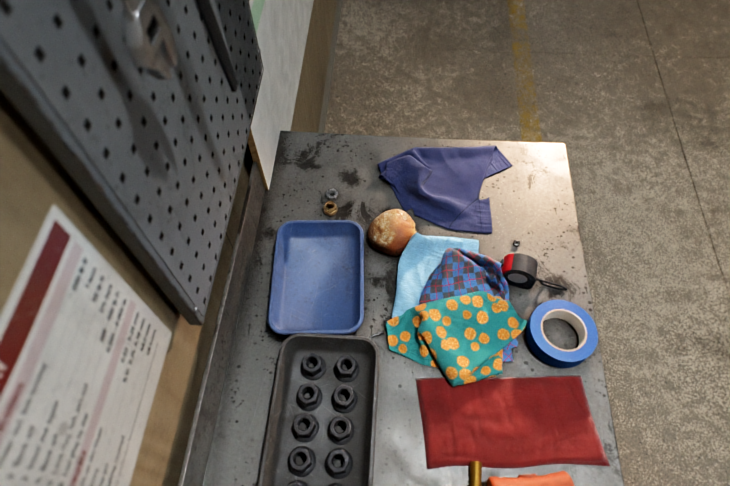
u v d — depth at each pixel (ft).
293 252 3.553
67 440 1.557
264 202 3.779
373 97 8.243
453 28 9.076
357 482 2.826
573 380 3.111
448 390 3.076
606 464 2.880
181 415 2.745
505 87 8.345
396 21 9.173
